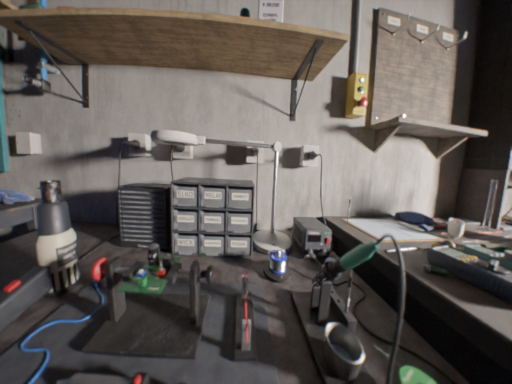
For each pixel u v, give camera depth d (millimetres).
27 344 215
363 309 345
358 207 807
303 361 245
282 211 776
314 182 774
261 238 618
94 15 405
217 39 501
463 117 806
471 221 749
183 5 645
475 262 329
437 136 762
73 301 302
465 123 811
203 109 698
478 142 753
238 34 477
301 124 739
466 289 300
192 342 249
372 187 802
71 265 332
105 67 645
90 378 181
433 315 340
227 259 510
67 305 291
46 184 297
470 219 781
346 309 293
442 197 846
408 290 358
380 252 450
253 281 420
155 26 452
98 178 691
